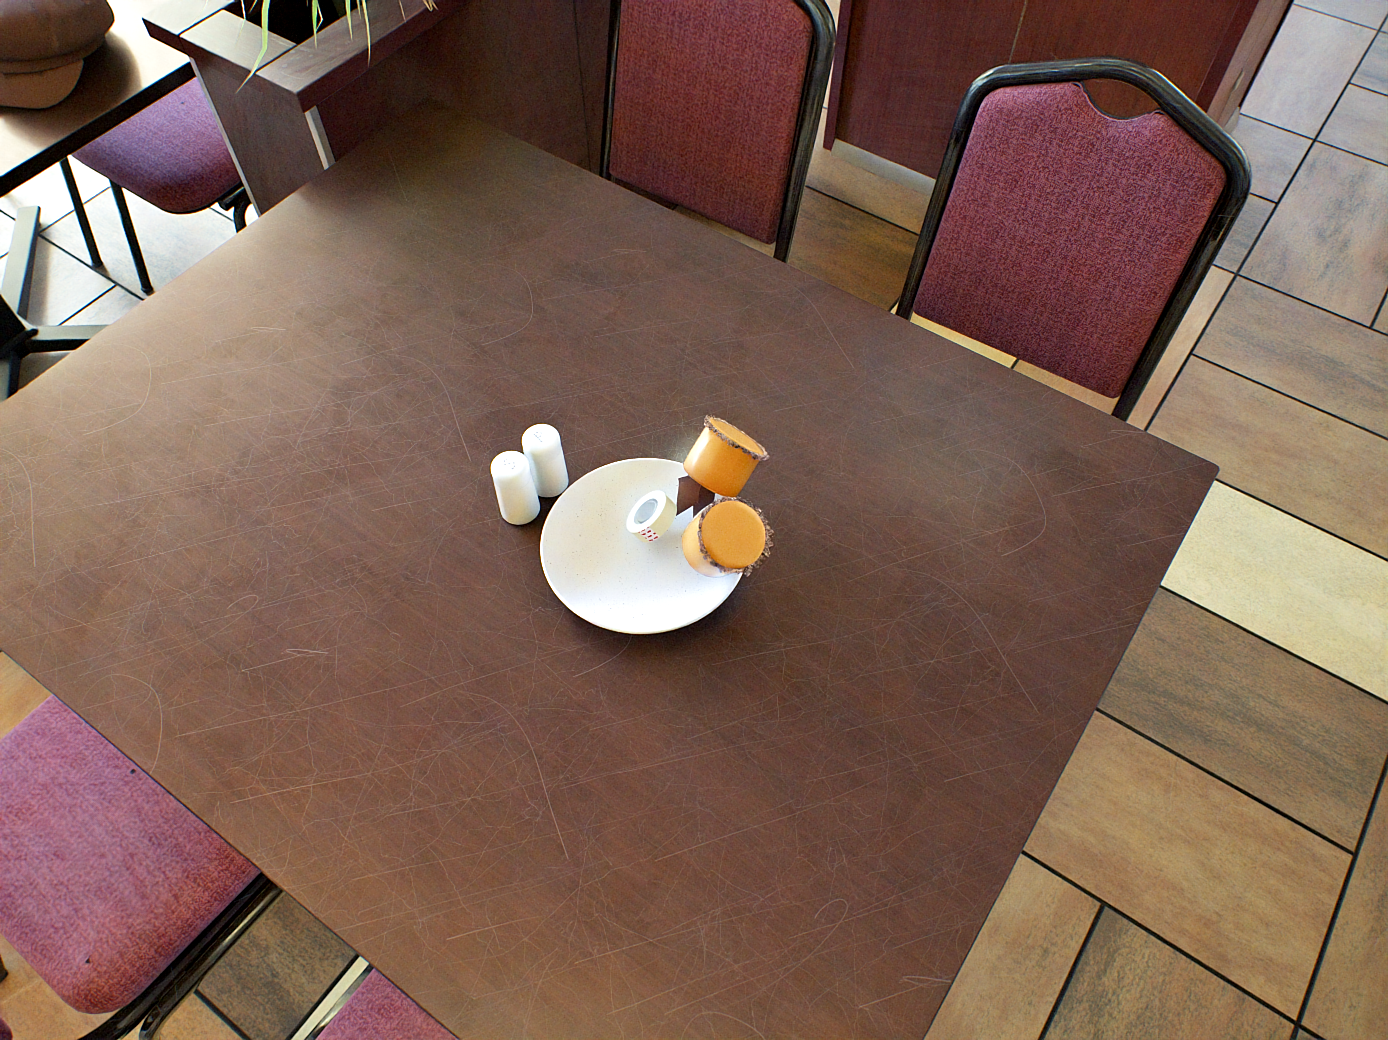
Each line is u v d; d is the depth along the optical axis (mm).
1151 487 1177
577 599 1070
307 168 1609
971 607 1092
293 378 1274
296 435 1225
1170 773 1766
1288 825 1716
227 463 1202
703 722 1022
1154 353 1490
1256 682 1858
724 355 1292
